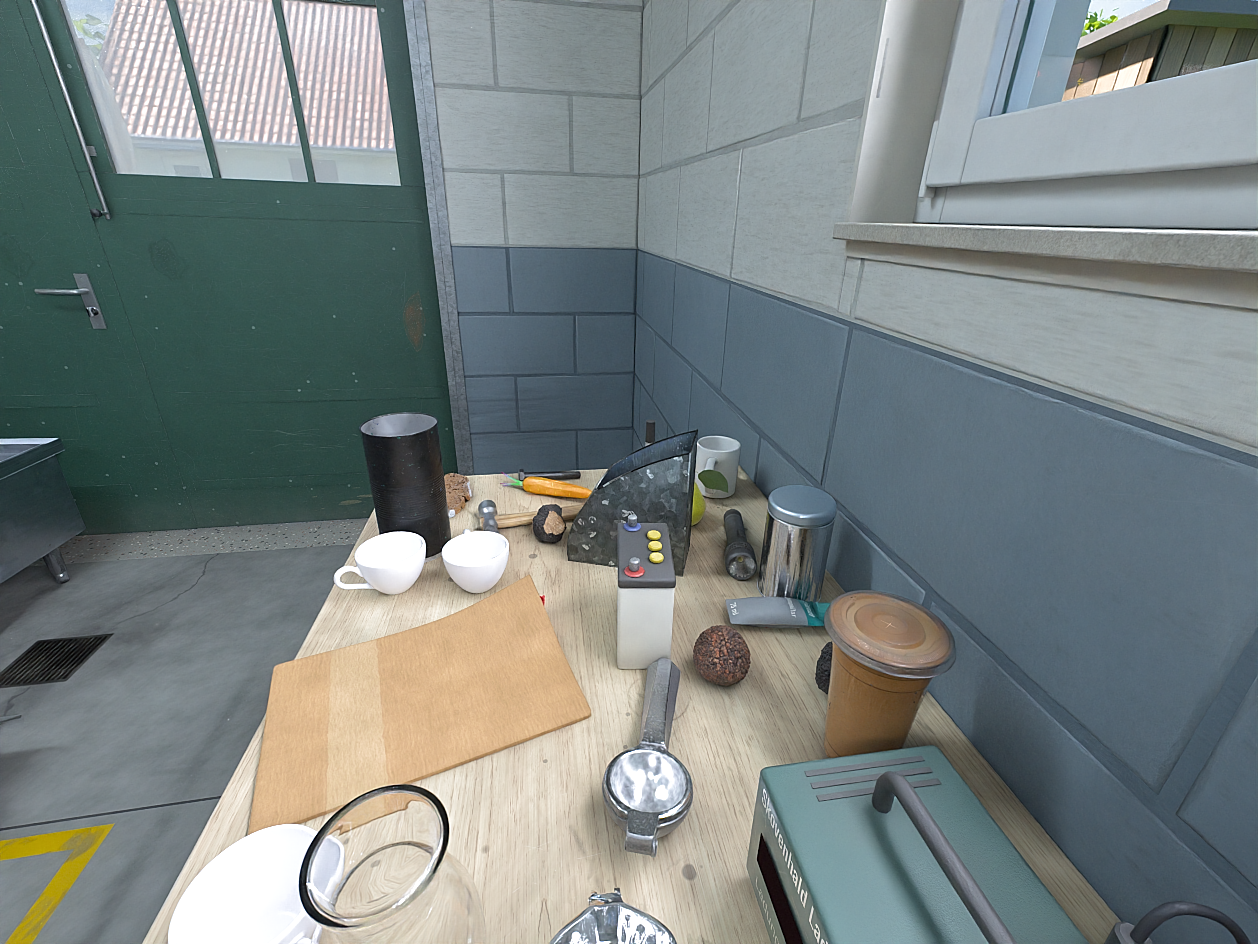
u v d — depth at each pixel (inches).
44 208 80.97
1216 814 14.55
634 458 33.60
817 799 15.05
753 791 20.23
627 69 78.55
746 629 28.08
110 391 91.42
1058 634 18.58
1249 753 13.81
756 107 40.53
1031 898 13.07
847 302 29.94
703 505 36.46
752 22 40.65
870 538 28.91
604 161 82.48
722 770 20.96
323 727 22.07
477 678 24.48
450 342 88.64
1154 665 15.77
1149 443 15.59
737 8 43.33
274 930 15.96
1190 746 15.09
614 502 31.06
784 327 37.54
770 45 37.88
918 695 18.61
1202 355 14.29
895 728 19.17
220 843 18.32
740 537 33.47
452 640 26.37
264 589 87.50
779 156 37.23
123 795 57.21
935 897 13.01
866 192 28.68
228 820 18.99
